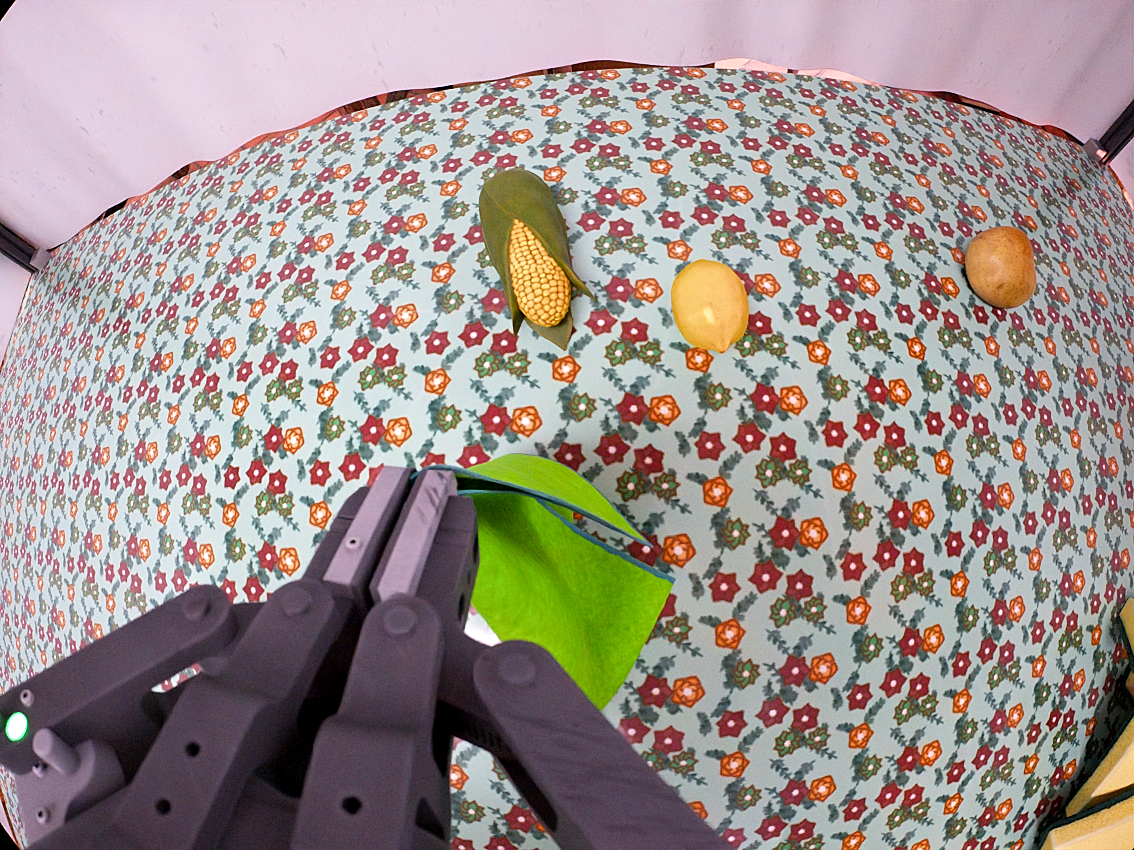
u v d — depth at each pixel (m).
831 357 0.339
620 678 0.281
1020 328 0.334
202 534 0.334
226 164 0.466
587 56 0.447
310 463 0.344
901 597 0.286
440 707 0.064
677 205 0.385
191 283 0.412
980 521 0.293
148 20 0.255
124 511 0.345
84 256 0.467
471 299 0.372
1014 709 0.245
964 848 0.212
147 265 0.433
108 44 0.252
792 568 0.300
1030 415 0.311
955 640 0.271
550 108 0.431
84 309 0.432
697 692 0.283
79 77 0.272
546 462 0.246
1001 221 0.368
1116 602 0.250
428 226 0.397
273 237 0.414
